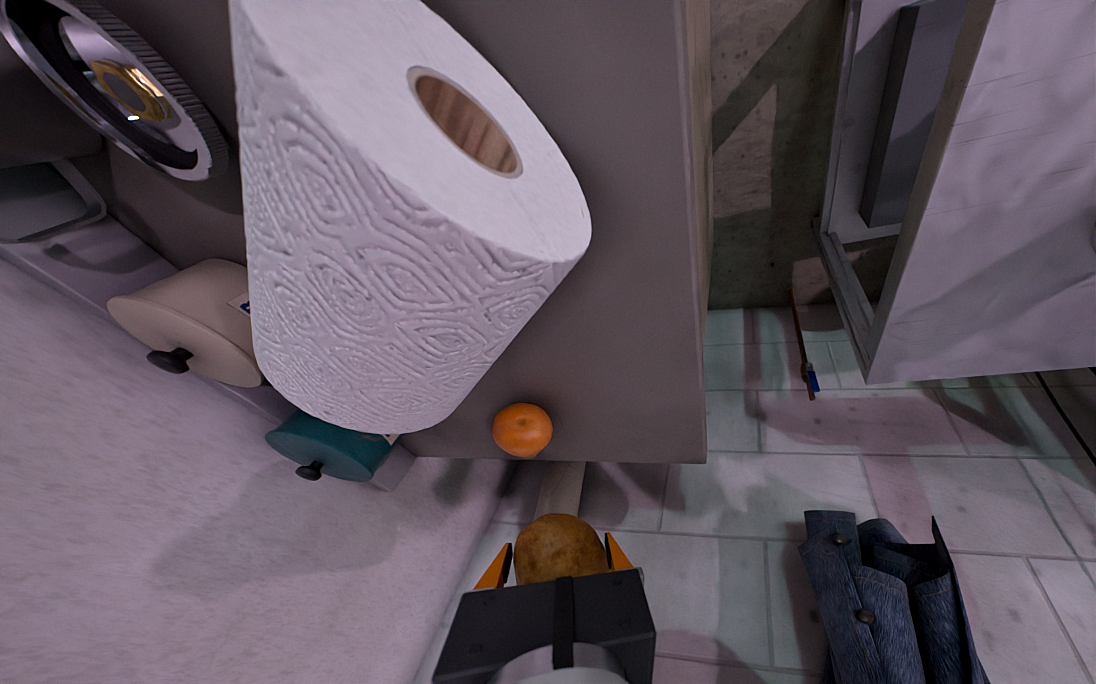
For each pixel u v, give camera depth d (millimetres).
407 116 128
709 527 689
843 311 675
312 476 363
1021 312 435
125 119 205
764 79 748
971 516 633
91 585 284
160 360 268
